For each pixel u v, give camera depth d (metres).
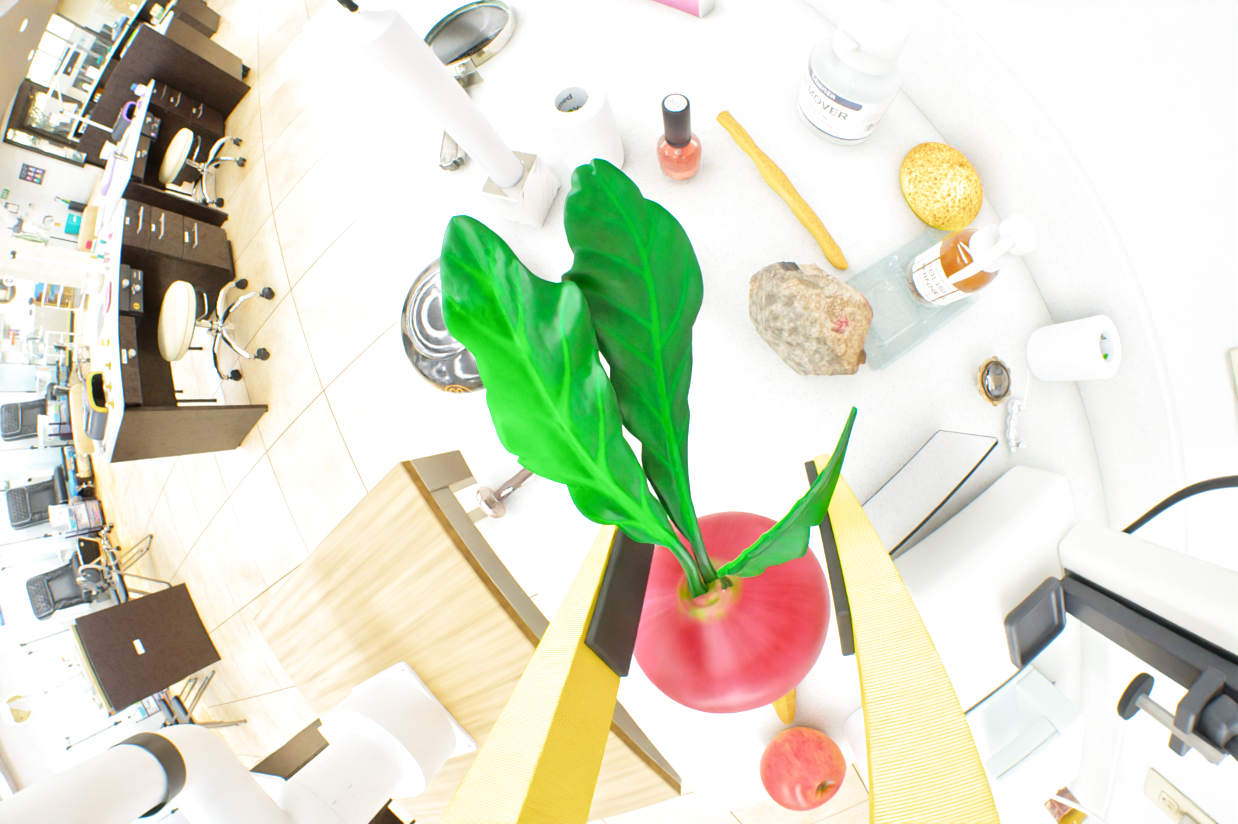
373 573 0.361
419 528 0.348
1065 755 0.153
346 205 1.392
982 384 0.219
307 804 0.175
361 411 1.374
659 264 0.063
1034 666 0.272
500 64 0.302
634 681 0.288
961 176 0.203
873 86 0.244
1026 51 0.114
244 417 1.386
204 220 1.456
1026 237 0.133
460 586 0.342
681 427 0.073
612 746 0.319
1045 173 0.157
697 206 0.275
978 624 0.176
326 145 1.429
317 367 1.419
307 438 1.436
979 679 0.173
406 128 0.320
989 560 0.176
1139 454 0.153
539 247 0.296
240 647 1.653
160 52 0.842
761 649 0.069
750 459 0.272
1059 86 0.108
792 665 0.067
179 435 1.112
